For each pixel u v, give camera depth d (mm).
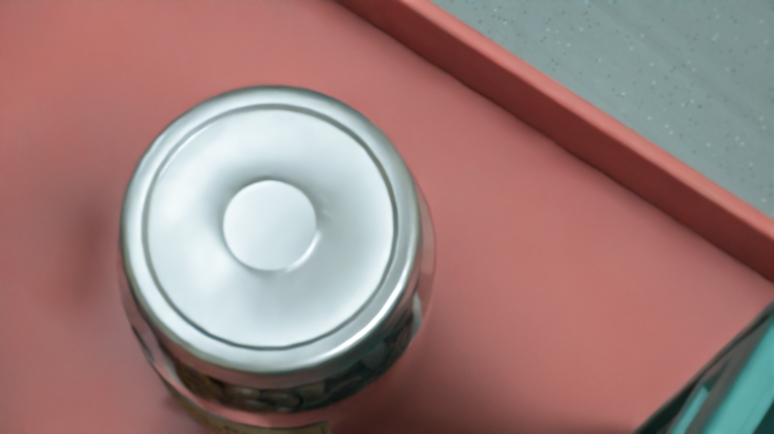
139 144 534
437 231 527
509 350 516
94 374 513
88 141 534
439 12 509
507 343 517
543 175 532
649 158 497
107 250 524
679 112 1385
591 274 523
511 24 1406
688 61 1398
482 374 514
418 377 514
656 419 456
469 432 509
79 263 523
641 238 526
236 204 399
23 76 540
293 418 420
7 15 546
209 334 391
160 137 403
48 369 514
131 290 395
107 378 513
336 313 393
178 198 400
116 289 521
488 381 514
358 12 543
